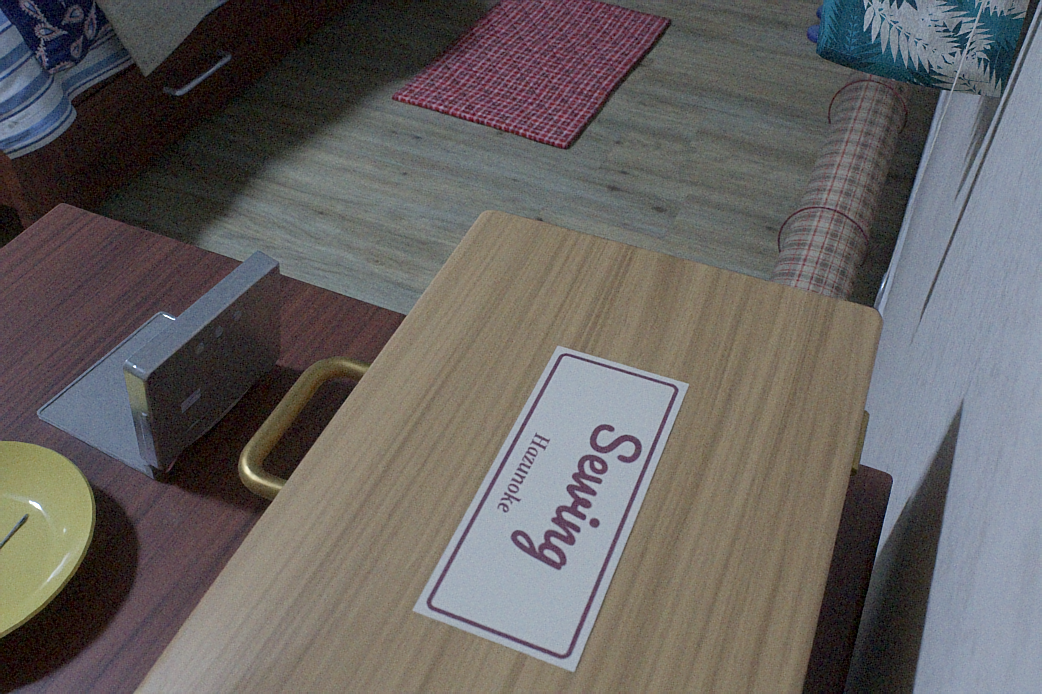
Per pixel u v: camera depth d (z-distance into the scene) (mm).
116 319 543
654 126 2069
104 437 481
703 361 371
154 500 458
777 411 353
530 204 1874
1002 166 551
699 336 380
